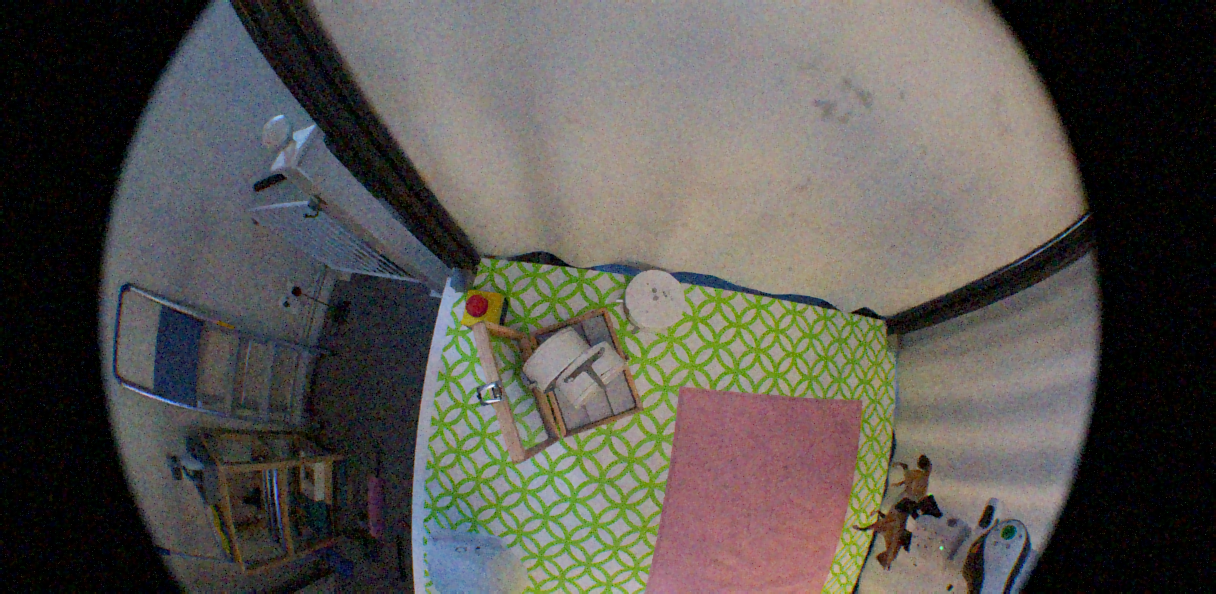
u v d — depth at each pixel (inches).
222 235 22.47
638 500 20.48
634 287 22.27
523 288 24.32
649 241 19.99
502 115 11.14
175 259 12.59
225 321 25.57
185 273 15.31
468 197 16.66
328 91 6.38
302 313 45.81
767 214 15.21
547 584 18.57
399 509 43.69
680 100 9.24
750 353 23.11
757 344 23.28
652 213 16.90
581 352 18.55
